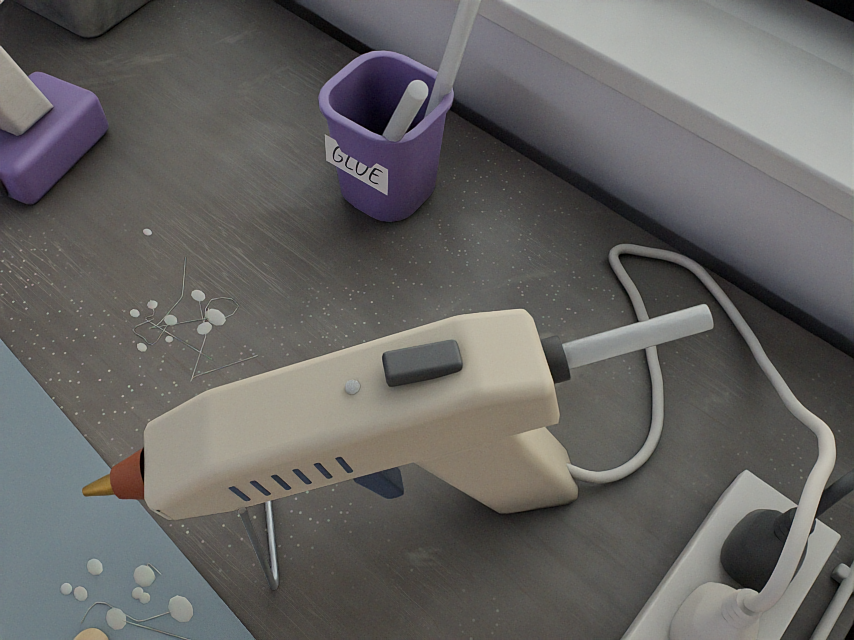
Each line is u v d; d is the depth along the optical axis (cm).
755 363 49.3
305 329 49.8
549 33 51.5
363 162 49.7
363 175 50.7
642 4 52.6
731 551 38.0
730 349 49.8
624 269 52.9
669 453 46.0
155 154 57.4
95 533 42.5
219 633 40.0
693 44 50.6
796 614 41.4
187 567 41.7
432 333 32.6
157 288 51.2
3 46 63.1
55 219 54.0
